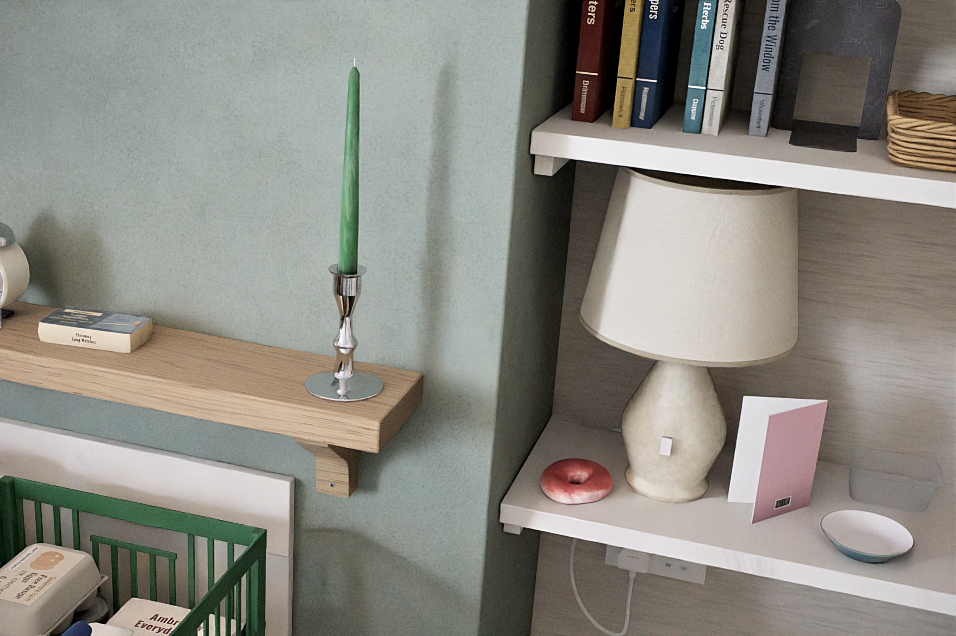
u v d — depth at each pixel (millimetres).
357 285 1328
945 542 1502
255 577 1470
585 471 1569
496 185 1338
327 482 1484
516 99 1302
